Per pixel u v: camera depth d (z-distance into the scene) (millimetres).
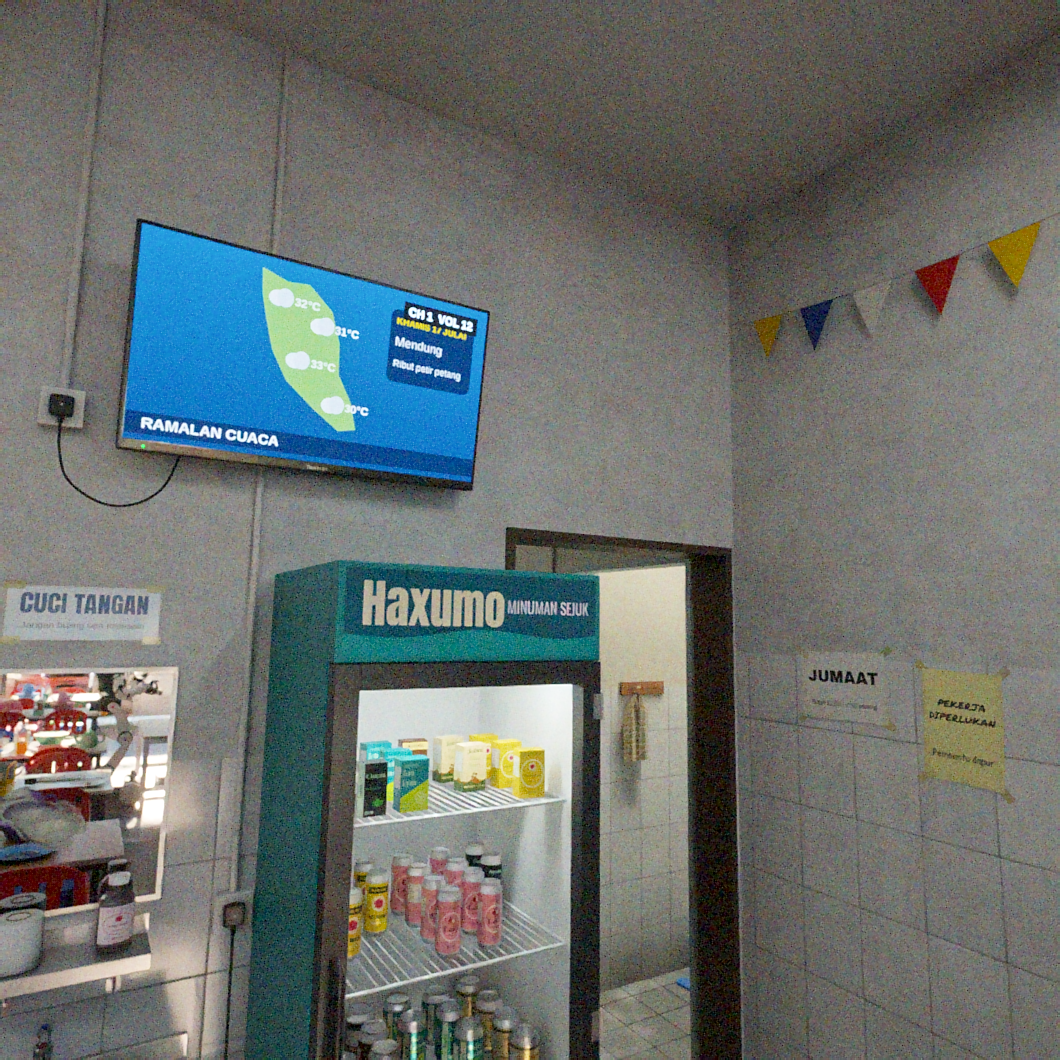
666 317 2679
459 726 2031
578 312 2471
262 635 1845
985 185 2044
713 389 2766
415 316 1973
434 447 2022
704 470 2698
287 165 2005
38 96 1715
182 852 1705
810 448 2473
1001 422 1955
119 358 1744
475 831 2023
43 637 1609
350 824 1345
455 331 2034
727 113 2242
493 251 2321
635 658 4021
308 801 1433
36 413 1647
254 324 1770
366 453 1926
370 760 1499
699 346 2751
